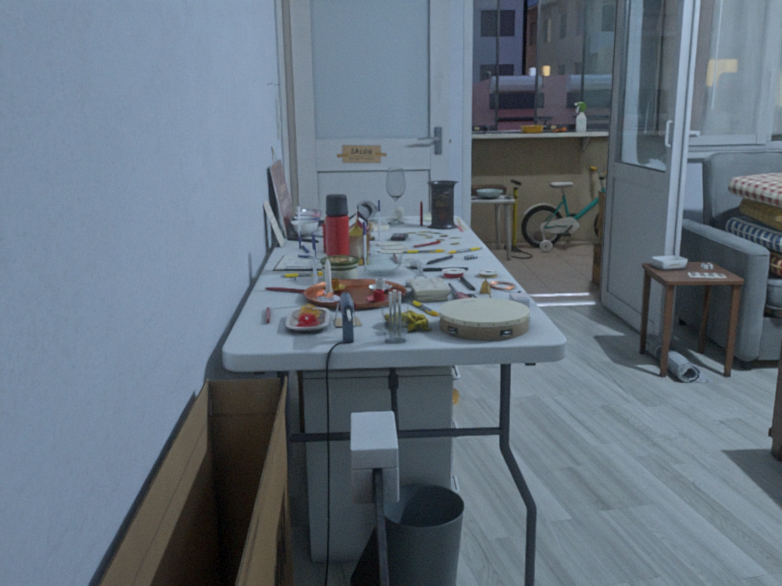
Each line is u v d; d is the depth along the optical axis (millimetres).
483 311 1701
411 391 2001
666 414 3054
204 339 1593
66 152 861
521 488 1786
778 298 3395
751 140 4486
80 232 898
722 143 4482
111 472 985
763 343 3482
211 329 1671
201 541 1402
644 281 3664
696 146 4501
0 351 691
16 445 718
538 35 6226
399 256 2504
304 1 4027
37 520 760
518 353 1606
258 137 2580
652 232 3876
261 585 1123
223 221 1858
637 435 2872
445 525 1853
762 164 3940
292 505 2419
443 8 4045
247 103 2336
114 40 1047
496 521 2310
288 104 4200
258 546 1102
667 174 3654
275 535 1309
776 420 2650
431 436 1745
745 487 2486
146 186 1185
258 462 1545
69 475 845
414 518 2054
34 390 760
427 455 2048
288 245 2720
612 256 4438
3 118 710
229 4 2045
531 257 6011
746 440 2818
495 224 6295
